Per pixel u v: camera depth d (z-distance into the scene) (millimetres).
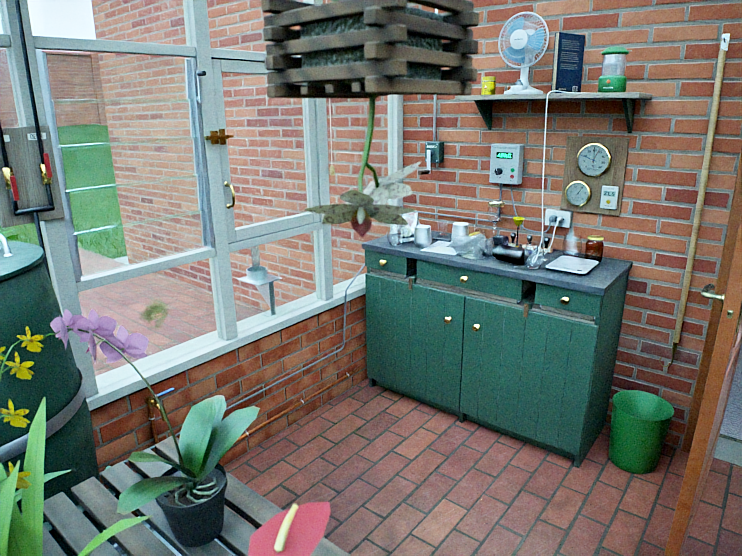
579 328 2053
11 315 1016
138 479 1031
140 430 1914
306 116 2318
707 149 1944
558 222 2401
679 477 2144
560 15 2202
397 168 2888
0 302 995
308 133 2337
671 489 2076
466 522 1948
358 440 2466
